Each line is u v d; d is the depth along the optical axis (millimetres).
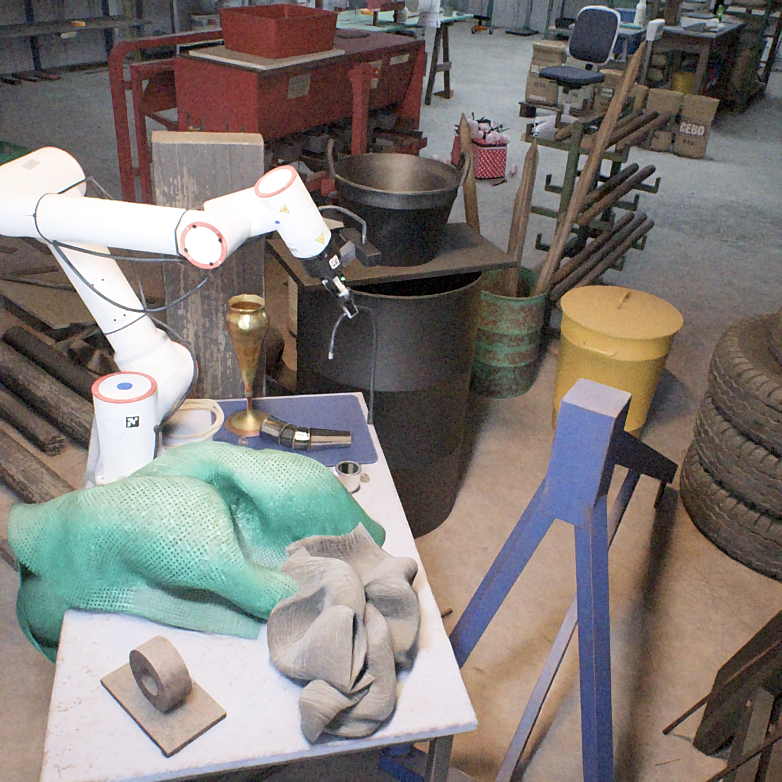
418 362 2371
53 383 3111
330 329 2356
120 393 1580
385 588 1355
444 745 1334
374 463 1832
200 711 1246
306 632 1360
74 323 3636
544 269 3367
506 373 3474
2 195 1425
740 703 1997
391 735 1252
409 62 4874
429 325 2322
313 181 4253
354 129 4454
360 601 1324
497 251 2527
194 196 1698
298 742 1228
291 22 3882
